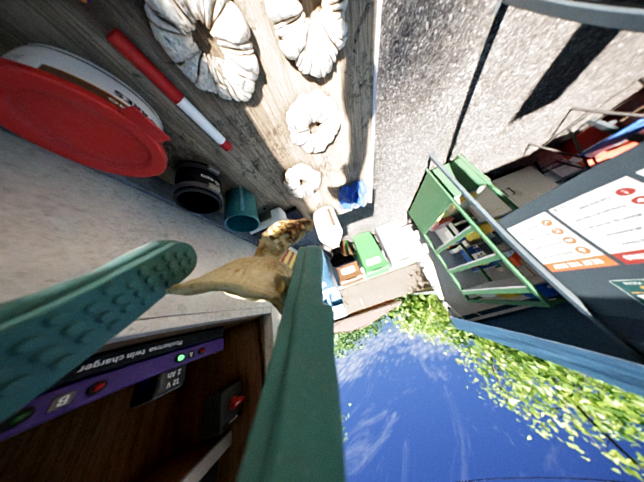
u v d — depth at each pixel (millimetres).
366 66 280
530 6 857
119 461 414
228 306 383
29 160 220
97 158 228
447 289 2834
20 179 209
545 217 1060
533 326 2255
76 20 194
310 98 282
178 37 197
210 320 332
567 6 778
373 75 294
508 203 1584
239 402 432
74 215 227
